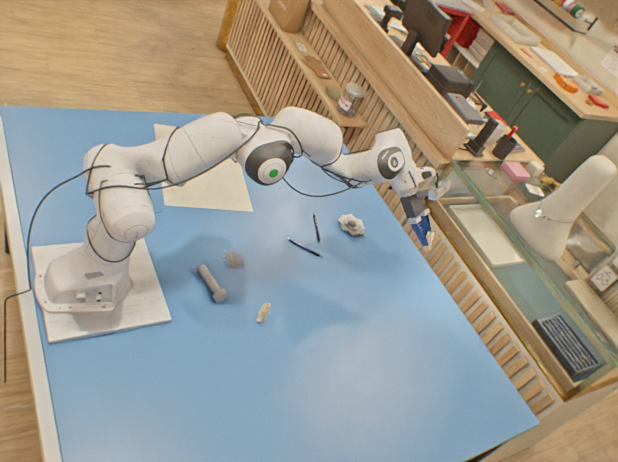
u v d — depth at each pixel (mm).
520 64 3694
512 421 1600
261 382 1371
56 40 3280
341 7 2679
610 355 1602
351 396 1445
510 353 1891
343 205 2033
